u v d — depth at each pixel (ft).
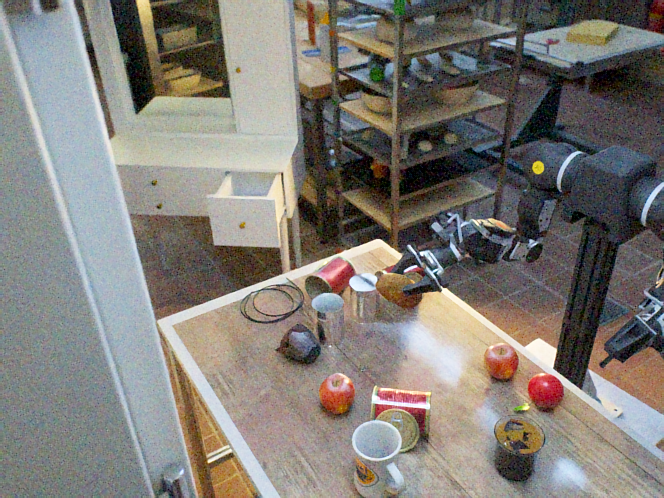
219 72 8.624
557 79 13.364
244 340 5.050
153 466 2.711
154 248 10.943
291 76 8.215
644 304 4.005
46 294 1.802
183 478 2.735
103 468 2.218
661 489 3.835
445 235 4.420
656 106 16.079
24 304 1.780
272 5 7.746
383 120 8.302
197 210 8.393
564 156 4.522
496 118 15.677
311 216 11.767
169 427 2.656
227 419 4.369
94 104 1.888
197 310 5.398
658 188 4.069
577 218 4.632
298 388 4.592
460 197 9.460
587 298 4.848
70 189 1.964
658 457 4.036
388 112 8.499
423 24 8.631
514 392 4.521
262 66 8.182
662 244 10.704
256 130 8.692
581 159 4.459
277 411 4.413
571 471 3.958
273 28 7.899
